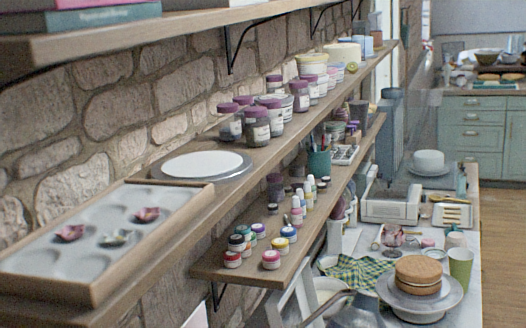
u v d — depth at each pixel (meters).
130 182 0.943
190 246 0.790
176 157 1.101
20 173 0.813
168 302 1.251
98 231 0.760
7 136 0.789
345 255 2.031
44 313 0.609
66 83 0.903
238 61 1.563
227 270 1.286
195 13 0.780
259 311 1.779
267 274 1.254
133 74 1.080
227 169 1.002
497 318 3.200
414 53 6.643
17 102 0.796
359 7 3.265
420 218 2.473
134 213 0.799
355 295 0.909
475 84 5.021
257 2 1.049
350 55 2.127
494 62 5.990
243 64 1.609
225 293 1.548
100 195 0.885
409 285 1.707
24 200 0.833
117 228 0.765
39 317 0.604
